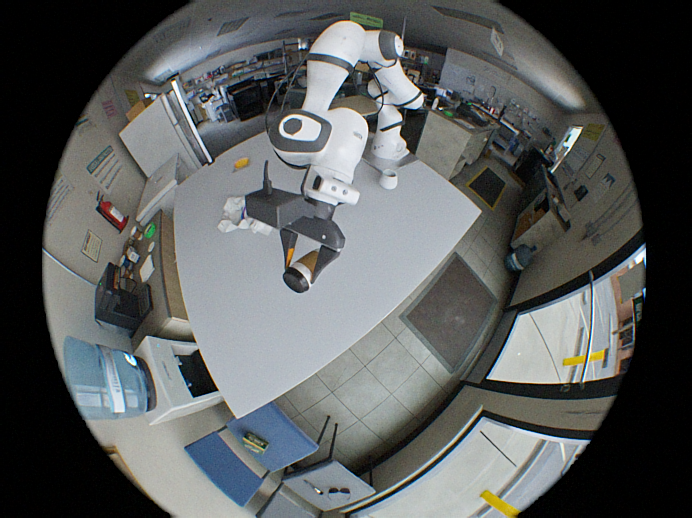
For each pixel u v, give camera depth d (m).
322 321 0.468
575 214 0.607
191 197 0.696
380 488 0.469
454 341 1.239
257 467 0.506
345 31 0.129
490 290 1.423
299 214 0.219
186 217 0.635
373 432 0.949
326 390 1.107
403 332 1.293
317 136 0.229
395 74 0.341
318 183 0.240
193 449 0.264
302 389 1.103
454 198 0.679
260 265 0.533
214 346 0.418
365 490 0.417
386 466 0.680
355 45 0.159
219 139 2.849
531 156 1.743
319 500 0.363
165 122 0.784
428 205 0.649
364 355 1.224
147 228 0.645
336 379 1.146
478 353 1.174
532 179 1.773
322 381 1.137
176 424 0.338
